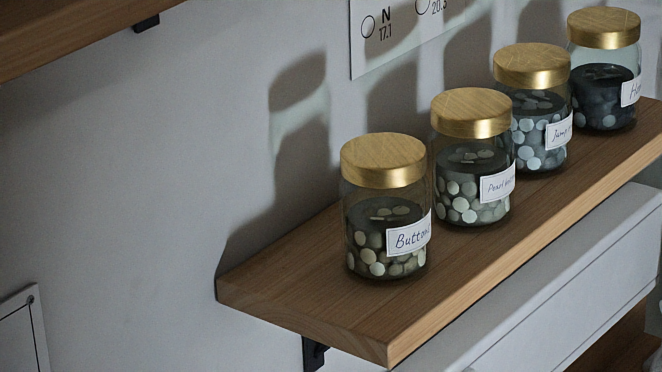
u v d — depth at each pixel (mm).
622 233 1525
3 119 906
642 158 1255
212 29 1032
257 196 1117
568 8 1414
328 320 1045
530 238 1136
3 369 950
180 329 1085
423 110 1263
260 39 1075
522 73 1172
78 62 942
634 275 1573
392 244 1061
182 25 1008
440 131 1115
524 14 1353
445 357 1332
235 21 1049
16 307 946
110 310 1022
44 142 937
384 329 1032
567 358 1495
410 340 1036
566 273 1449
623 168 1231
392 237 1059
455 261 1106
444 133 1113
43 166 941
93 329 1014
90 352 1017
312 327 1055
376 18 1175
